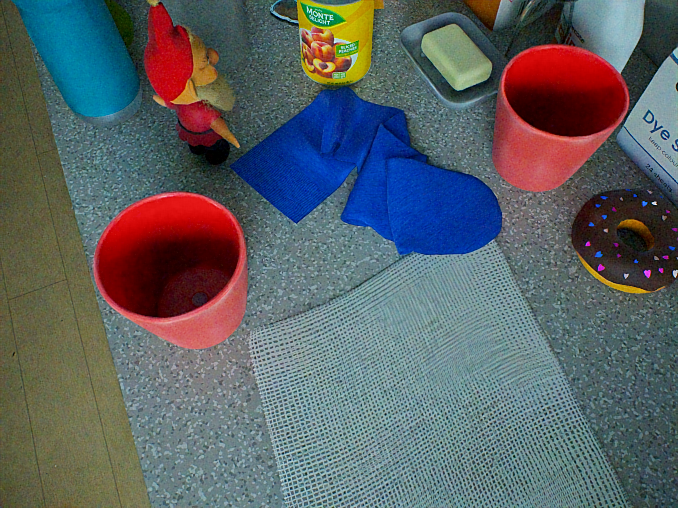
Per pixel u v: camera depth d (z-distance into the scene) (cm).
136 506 124.9
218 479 42.8
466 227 52.2
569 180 55.5
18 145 171.7
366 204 52.8
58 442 131.3
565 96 53.9
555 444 43.9
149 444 44.0
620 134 56.5
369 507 41.8
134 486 126.8
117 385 137.4
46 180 165.6
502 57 60.1
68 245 155.5
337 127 54.7
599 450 43.4
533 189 54.1
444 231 52.2
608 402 45.4
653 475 42.9
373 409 44.7
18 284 150.1
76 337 143.2
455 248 51.0
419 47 63.2
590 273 50.8
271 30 65.3
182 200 43.7
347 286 50.2
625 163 56.4
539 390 45.2
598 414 45.0
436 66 60.3
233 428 44.5
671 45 59.8
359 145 55.5
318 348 47.4
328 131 55.7
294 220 53.2
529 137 47.0
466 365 46.8
